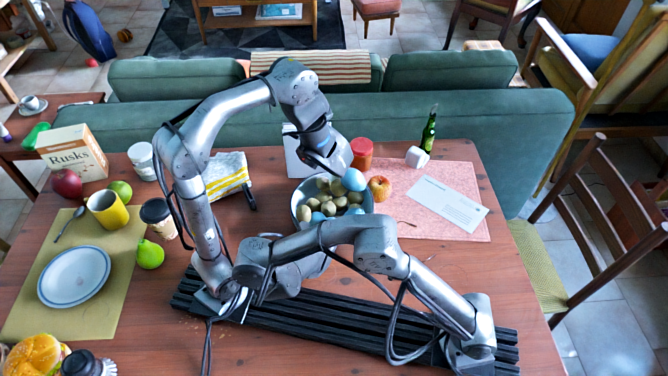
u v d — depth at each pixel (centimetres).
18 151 160.2
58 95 184.4
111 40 297.0
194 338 92.1
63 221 113.5
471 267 104.1
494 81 152.0
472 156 130.8
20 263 104.7
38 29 300.4
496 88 156.1
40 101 179.5
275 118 137.8
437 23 342.0
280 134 140.0
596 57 212.8
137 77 142.3
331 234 59.7
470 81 151.5
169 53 310.3
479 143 148.6
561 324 169.9
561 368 87.4
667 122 210.7
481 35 329.1
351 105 140.9
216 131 61.7
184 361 88.7
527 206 208.7
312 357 89.4
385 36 327.4
